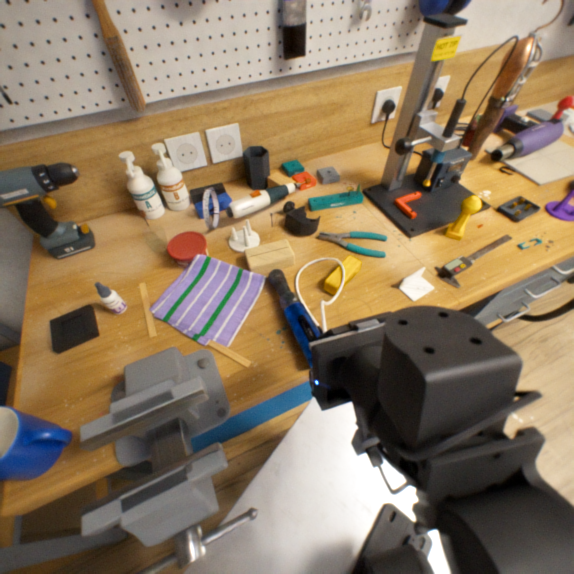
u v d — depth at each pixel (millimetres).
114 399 454
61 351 515
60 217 704
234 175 817
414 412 160
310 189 793
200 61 594
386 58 776
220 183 768
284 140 801
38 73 510
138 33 526
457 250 645
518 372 151
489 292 596
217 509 349
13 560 622
